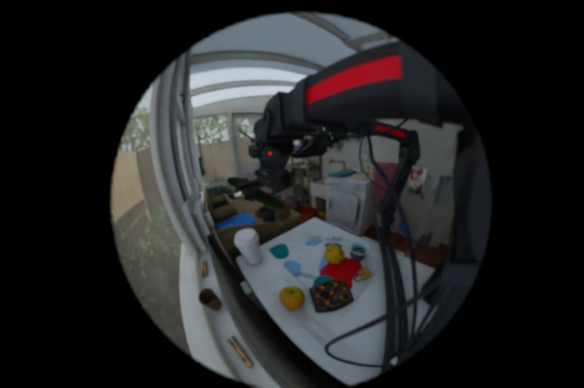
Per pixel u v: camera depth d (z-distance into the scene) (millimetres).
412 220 1437
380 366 55
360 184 1407
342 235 572
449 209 957
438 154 926
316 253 482
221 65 600
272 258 472
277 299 311
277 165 244
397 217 1621
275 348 266
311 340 194
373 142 1566
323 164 2418
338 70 61
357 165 1899
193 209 334
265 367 95
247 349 120
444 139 794
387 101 50
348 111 79
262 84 1231
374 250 455
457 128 590
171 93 170
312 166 2398
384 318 50
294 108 116
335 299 297
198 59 347
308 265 430
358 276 358
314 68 1014
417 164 1194
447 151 814
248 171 2111
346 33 405
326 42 566
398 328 165
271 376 76
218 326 152
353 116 92
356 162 1894
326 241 543
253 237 401
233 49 453
